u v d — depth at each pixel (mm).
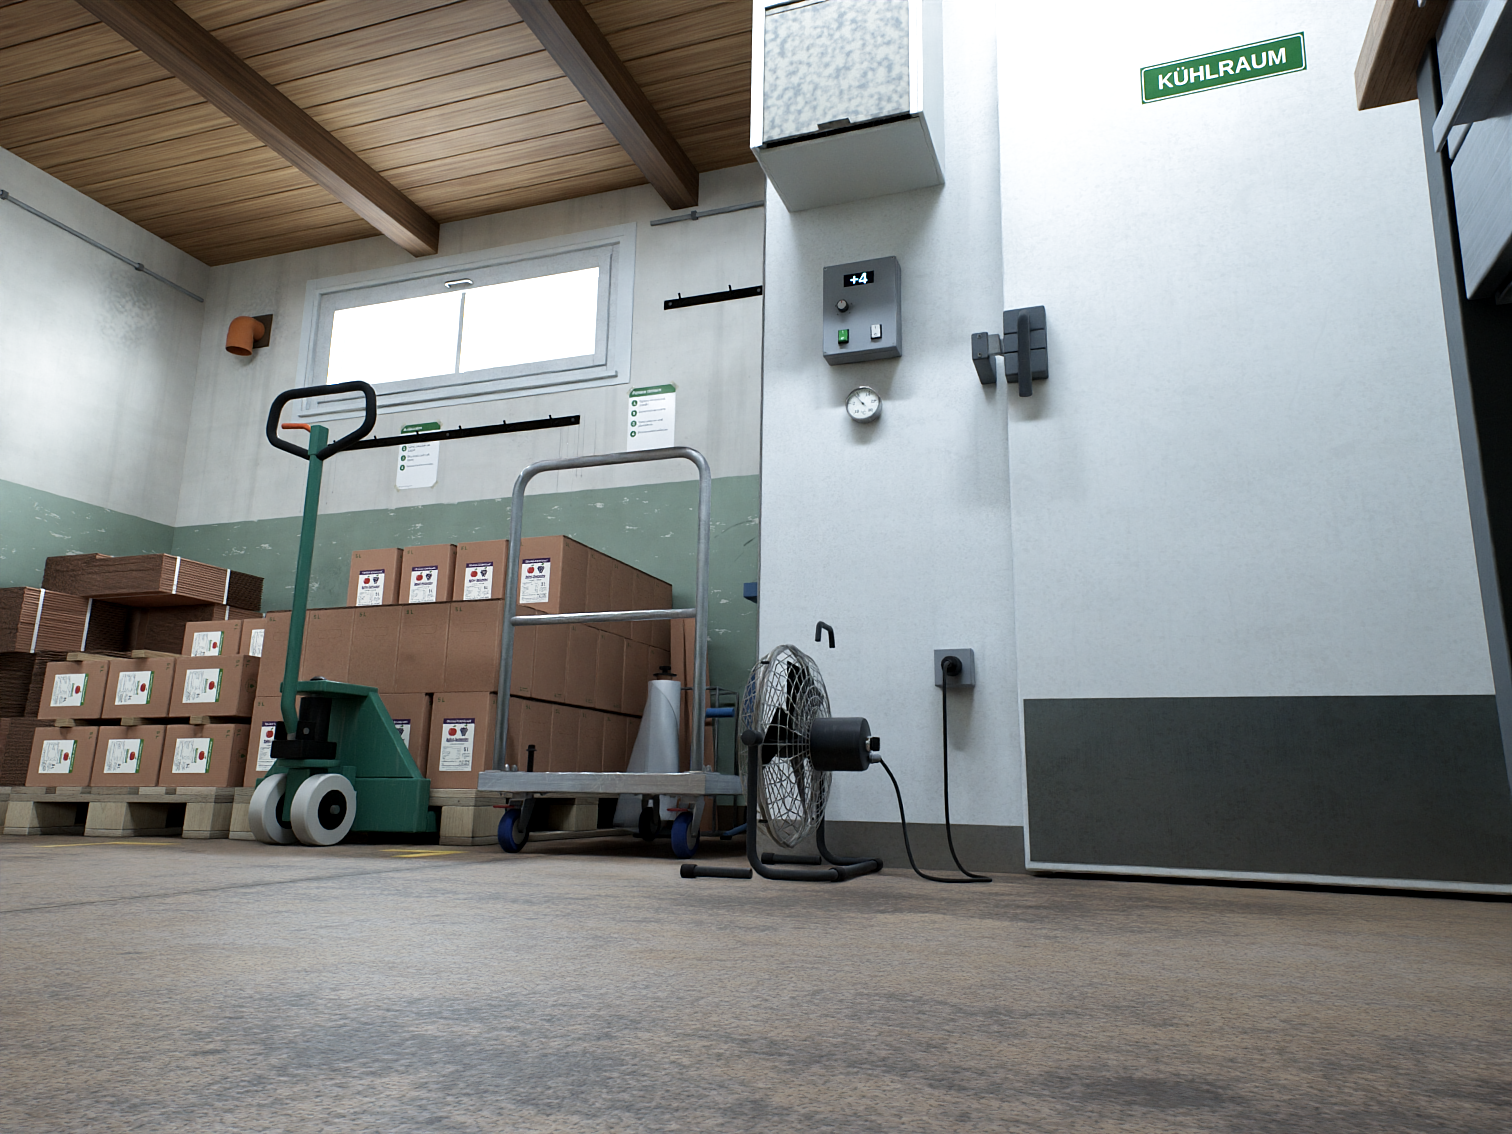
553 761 3074
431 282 4763
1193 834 1848
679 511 4061
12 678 3821
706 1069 546
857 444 2318
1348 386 1919
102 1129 451
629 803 3699
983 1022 673
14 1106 485
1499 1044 663
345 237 4936
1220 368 2001
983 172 2353
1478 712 1746
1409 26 932
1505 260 816
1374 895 1746
